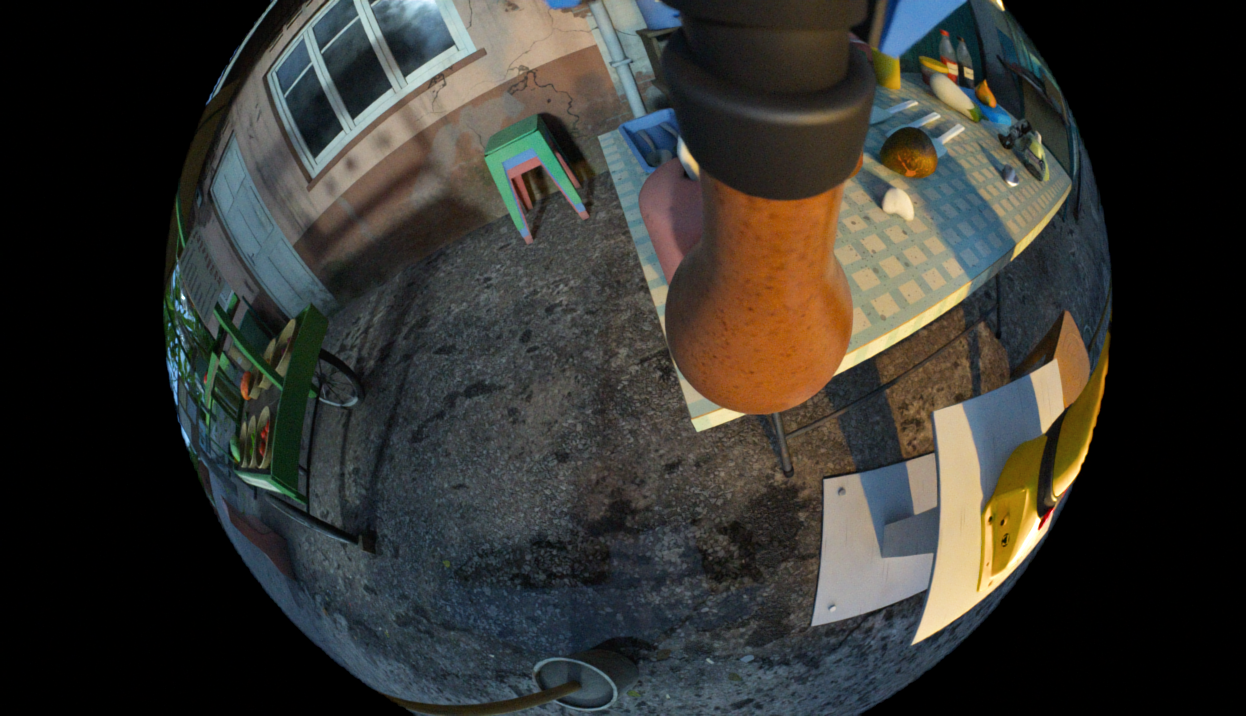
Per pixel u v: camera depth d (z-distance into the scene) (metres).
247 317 1.688
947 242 0.307
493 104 1.636
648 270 0.418
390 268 2.169
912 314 0.279
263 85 0.739
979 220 0.303
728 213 0.068
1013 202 0.288
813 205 0.058
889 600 0.455
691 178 0.293
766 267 0.078
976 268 0.272
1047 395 0.199
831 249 0.080
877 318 0.292
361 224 1.868
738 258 0.080
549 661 0.485
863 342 0.284
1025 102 0.650
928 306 0.276
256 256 1.662
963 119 0.443
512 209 1.693
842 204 0.394
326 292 2.203
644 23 1.476
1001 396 0.263
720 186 0.062
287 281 1.975
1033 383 0.232
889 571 0.525
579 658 0.500
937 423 0.299
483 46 1.382
